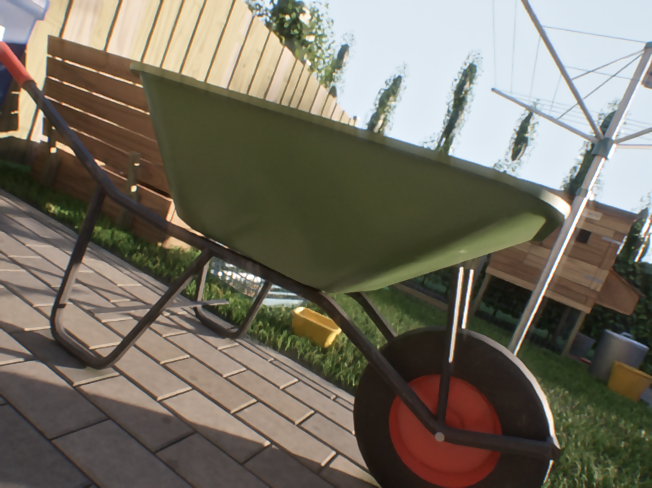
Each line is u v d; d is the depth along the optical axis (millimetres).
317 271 724
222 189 769
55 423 669
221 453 756
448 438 725
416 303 3560
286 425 933
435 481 772
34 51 2302
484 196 542
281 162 677
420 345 788
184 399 876
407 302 3562
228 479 700
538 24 1836
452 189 551
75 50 2150
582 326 4837
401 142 554
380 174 595
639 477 1527
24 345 844
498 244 767
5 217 1574
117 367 893
